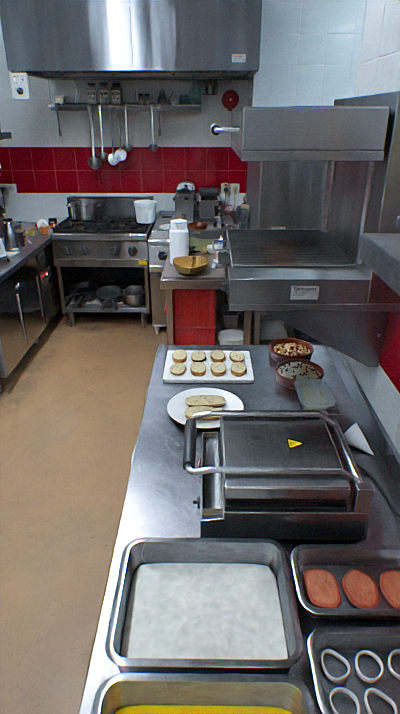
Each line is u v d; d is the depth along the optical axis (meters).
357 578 0.989
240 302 1.267
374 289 1.248
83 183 4.625
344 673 0.831
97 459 2.766
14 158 4.537
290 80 3.828
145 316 4.445
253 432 1.193
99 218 4.557
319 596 0.952
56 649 1.780
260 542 1.004
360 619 0.916
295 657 0.791
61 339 4.254
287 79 3.825
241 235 1.661
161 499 1.210
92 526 2.314
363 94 1.592
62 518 2.360
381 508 1.182
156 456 1.363
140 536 1.104
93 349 4.071
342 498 1.028
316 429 1.204
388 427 1.363
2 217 4.094
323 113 1.080
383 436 1.348
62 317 4.720
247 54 3.304
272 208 3.201
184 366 1.793
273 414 1.240
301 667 0.841
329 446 1.142
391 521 1.144
